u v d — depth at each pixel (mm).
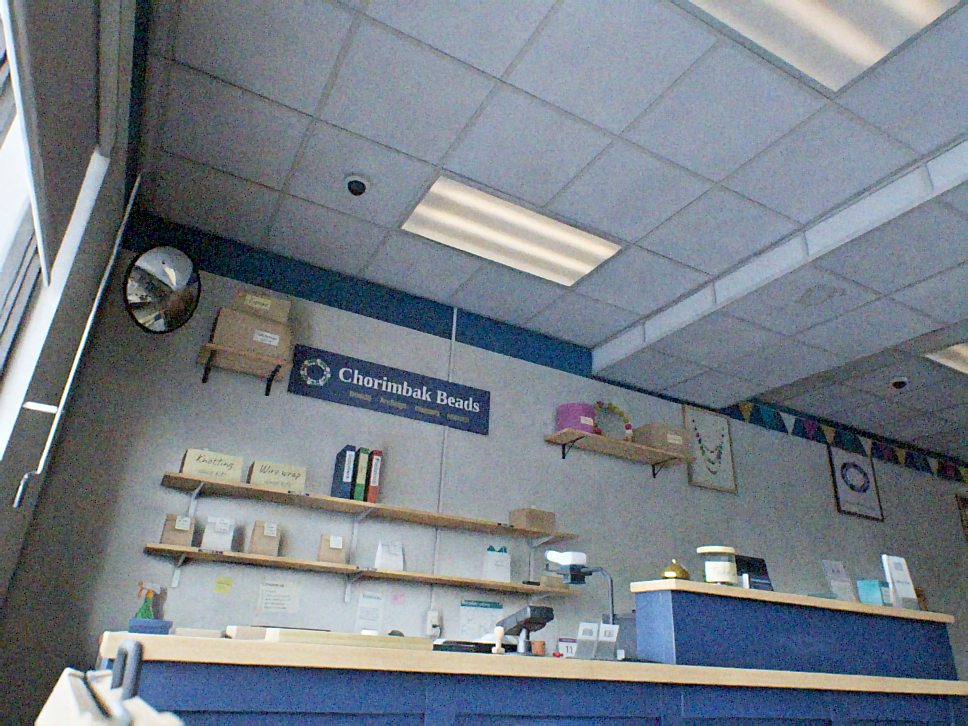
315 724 1255
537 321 4564
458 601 3739
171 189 3428
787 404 5732
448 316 4392
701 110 2743
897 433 6254
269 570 3316
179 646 1158
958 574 6196
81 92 1958
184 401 3400
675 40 2446
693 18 2355
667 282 3998
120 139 2556
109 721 364
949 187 2796
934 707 2109
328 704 1267
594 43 2476
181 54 2633
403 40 2511
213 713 1183
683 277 3939
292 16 2440
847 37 2403
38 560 2880
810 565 5255
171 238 3665
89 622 2891
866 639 2065
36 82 1500
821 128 2805
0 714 2648
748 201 3263
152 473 3213
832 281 3511
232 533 3113
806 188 3158
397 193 3357
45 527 2933
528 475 4261
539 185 3242
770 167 3039
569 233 3605
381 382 3968
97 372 3251
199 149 3137
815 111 2720
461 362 4314
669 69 2567
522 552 4045
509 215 3486
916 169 2959
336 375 3843
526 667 1456
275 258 3929
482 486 4070
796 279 3512
